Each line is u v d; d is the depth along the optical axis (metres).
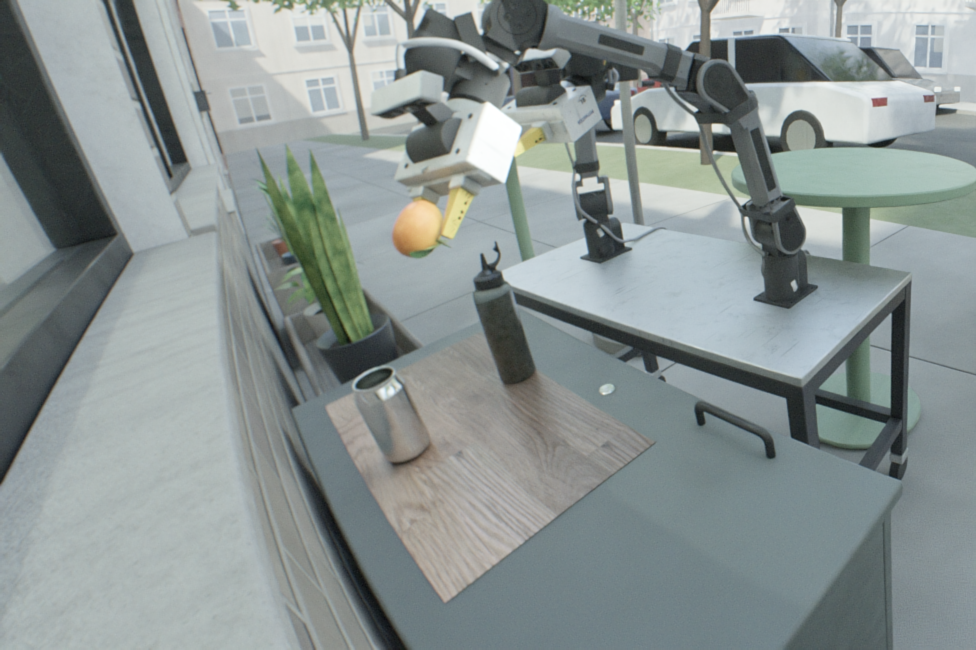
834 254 2.687
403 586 0.322
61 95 0.213
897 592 0.963
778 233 0.809
